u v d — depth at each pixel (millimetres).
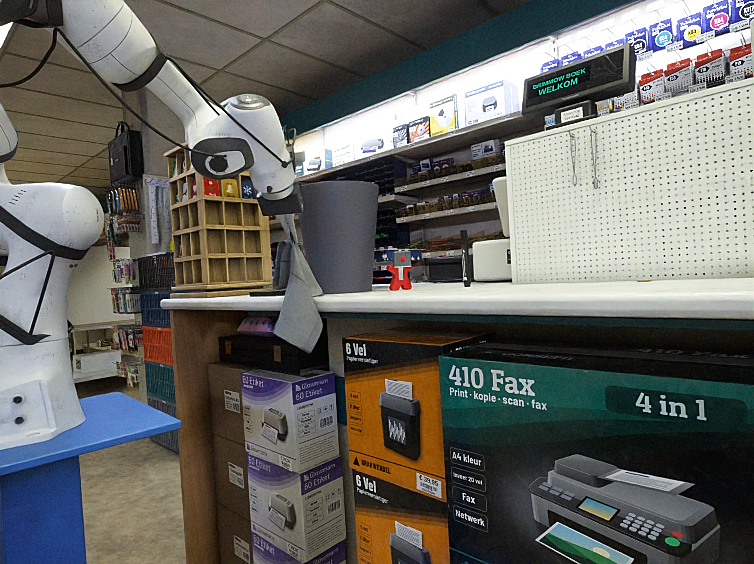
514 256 1127
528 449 771
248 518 1611
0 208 695
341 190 1168
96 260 4816
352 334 1429
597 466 698
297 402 1364
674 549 635
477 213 3154
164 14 2752
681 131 884
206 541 1747
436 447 944
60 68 3339
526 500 778
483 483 833
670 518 636
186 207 1668
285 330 1036
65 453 645
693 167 874
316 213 1184
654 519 650
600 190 988
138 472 2768
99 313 4821
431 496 957
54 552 732
